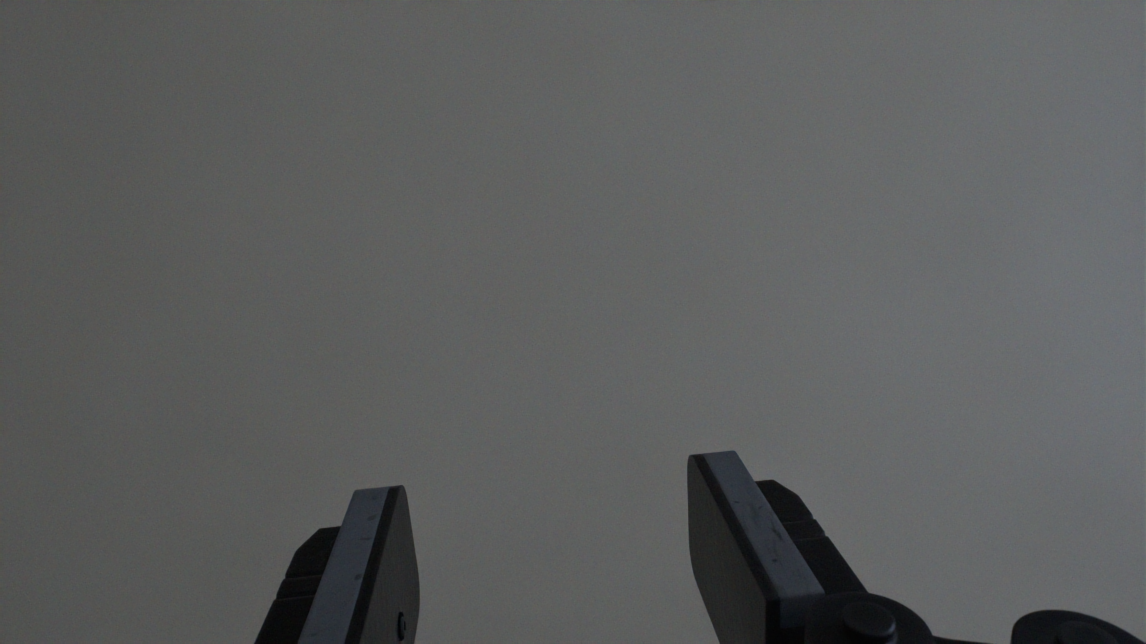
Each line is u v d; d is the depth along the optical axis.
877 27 0.348
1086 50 0.345
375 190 0.309
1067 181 0.318
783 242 0.304
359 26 0.342
